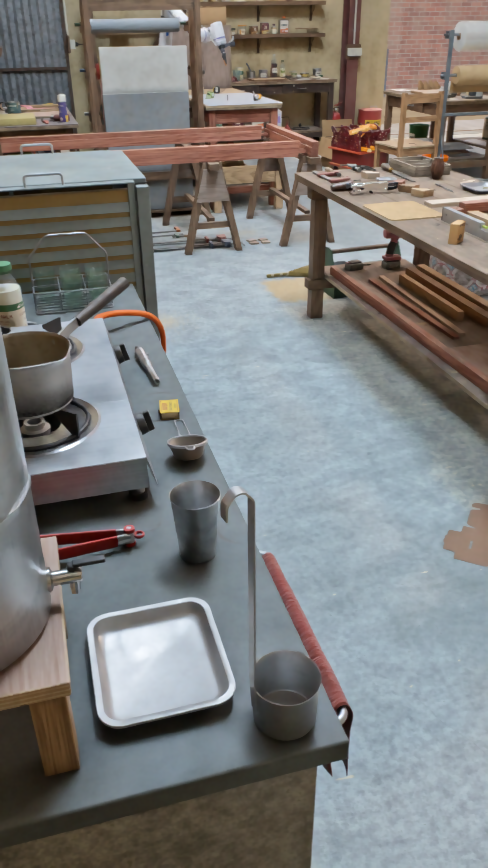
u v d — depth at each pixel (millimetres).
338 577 2186
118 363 1505
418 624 2013
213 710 800
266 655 790
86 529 1088
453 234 2583
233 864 834
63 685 672
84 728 782
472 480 2632
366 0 9106
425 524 2408
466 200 3145
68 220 2014
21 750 759
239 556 1029
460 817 1527
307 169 5107
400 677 1852
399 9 15013
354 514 2461
